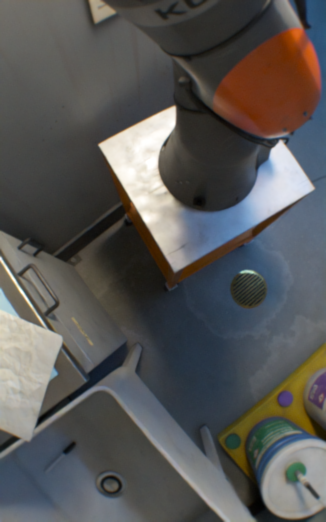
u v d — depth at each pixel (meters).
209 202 0.685
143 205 0.719
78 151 0.775
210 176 0.601
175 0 0.181
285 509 0.914
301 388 1.308
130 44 0.551
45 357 0.499
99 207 1.183
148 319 1.381
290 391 1.307
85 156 0.818
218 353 1.363
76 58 0.500
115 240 1.422
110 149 0.736
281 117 0.333
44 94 0.528
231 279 1.402
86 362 0.629
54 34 0.422
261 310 1.385
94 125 0.723
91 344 0.754
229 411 1.332
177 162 0.625
